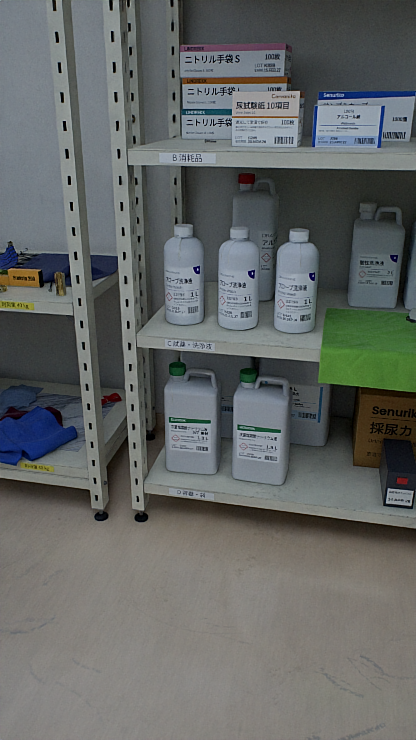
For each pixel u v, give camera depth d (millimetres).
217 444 1521
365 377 1273
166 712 1083
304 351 1289
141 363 1420
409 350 1264
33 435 1626
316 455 1623
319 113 1192
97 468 1503
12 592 1346
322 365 1284
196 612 1291
